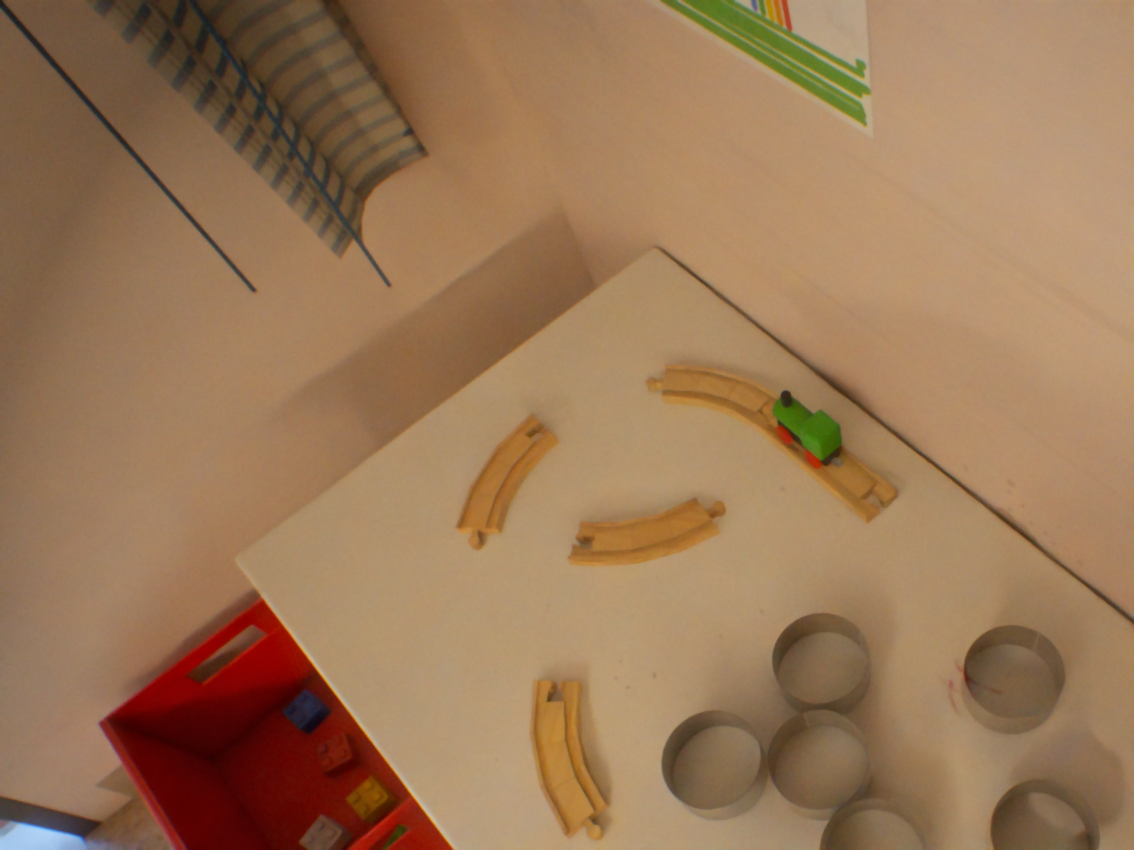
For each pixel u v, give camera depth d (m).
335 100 0.850
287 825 1.263
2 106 0.734
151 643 1.159
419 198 1.030
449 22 0.932
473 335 1.203
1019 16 0.458
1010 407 0.708
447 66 0.958
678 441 0.897
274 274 0.971
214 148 0.857
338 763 1.267
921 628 0.795
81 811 1.253
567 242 1.214
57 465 0.940
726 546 0.844
